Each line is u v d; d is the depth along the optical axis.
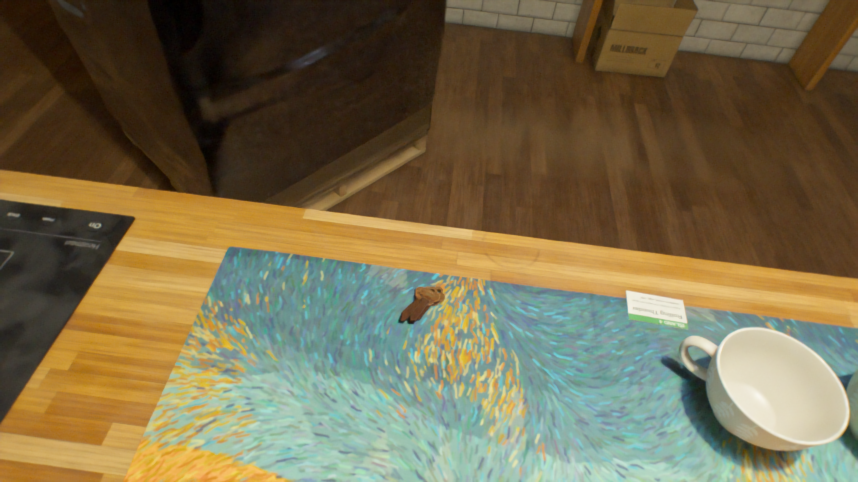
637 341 0.591
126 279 0.599
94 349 0.540
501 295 0.619
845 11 2.512
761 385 0.546
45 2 2.790
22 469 0.462
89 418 0.494
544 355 0.571
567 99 2.532
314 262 0.632
